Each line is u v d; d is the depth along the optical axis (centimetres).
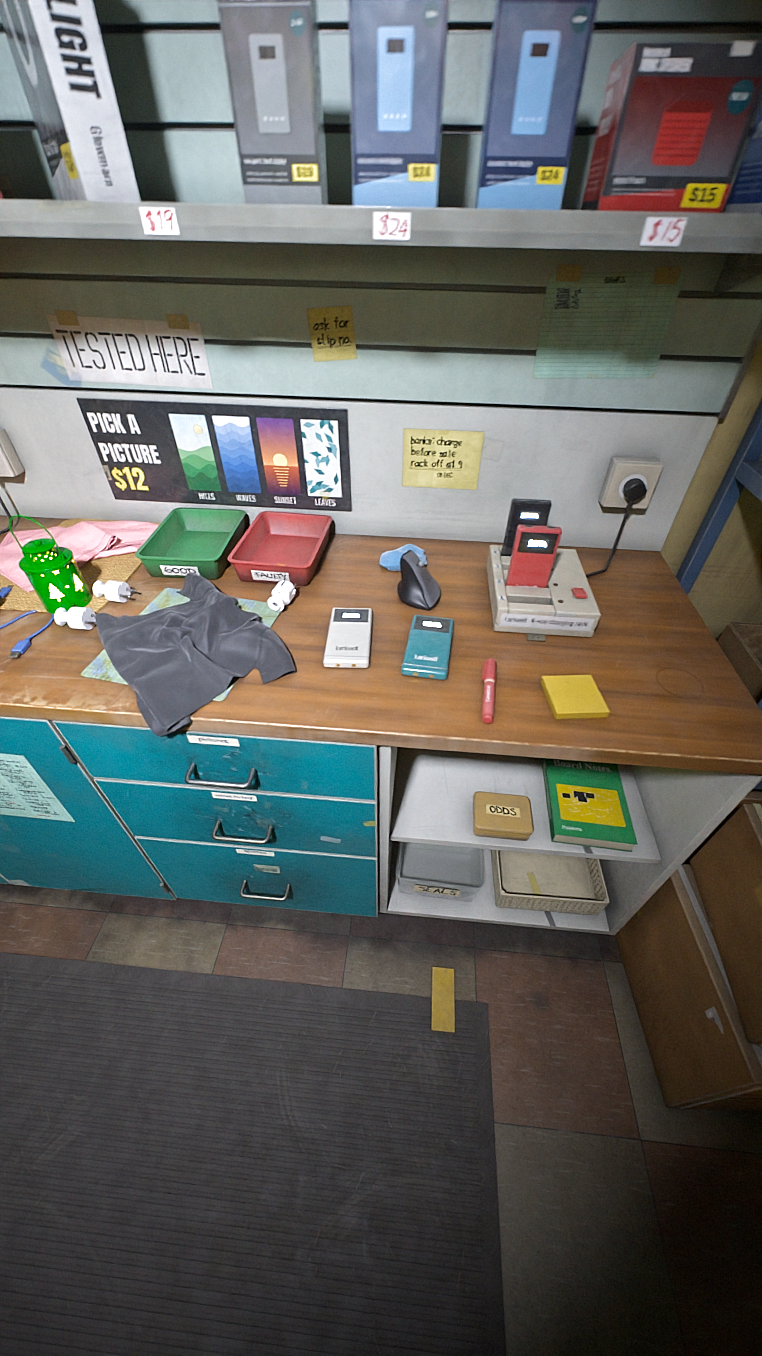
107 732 71.5
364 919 121.1
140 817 88.6
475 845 92.8
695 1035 87.4
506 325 78.2
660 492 94.6
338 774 73.8
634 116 47.6
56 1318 76.7
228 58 49.0
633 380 81.8
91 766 78.2
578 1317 77.7
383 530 105.1
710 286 72.8
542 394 84.4
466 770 104.5
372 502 101.0
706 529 97.0
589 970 113.6
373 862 93.0
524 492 96.9
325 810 81.4
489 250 72.2
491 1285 79.7
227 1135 92.1
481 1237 83.4
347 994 109.2
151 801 84.3
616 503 93.0
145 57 62.3
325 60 61.2
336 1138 92.1
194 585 87.0
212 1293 78.7
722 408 83.4
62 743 74.5
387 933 118.9
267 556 98.4
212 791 80.3
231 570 95.1
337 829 85.4
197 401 90.5
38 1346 74.8
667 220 50.3
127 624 80.6
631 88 46.4
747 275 65.3
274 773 75.1
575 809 94.7
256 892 108.0
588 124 63.0
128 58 62.5
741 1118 95.2
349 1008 107.3
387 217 51.9
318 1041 102.8
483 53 59.8
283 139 52.4
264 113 51.2
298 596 89.0
